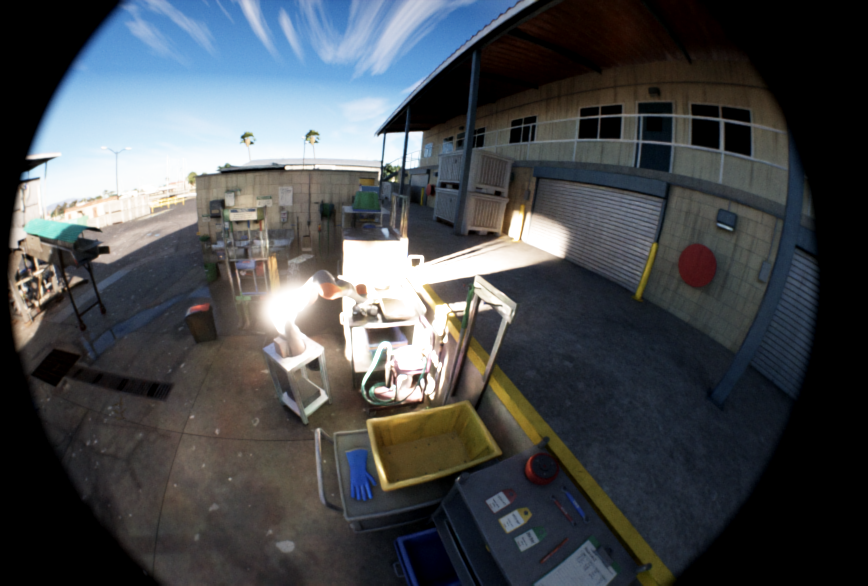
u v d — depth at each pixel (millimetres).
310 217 4706
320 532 978
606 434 857
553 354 1546
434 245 4186
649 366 1335
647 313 2297
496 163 4995
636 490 509
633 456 685
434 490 944
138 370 1642
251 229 4368
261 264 4362
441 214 6506
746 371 900
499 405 1260
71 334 1309
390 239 2767
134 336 2083
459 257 3643
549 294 2614
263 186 4131
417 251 3714
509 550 423
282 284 4539
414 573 626
